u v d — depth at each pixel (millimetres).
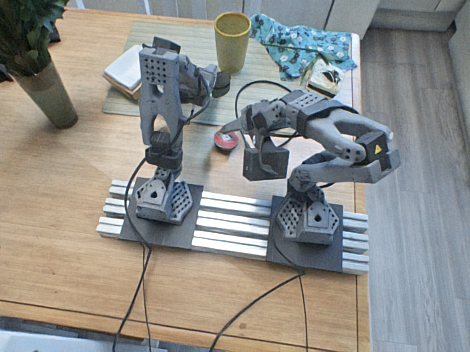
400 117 1656
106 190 640
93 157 671
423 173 1525
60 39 799
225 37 652
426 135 1610
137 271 576
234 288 563
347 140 357
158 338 538
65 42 805
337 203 625
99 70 767
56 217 618
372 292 1309
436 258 1363
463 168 1534
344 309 547
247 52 782
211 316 545
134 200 589
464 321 1263
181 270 576
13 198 635
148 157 514
